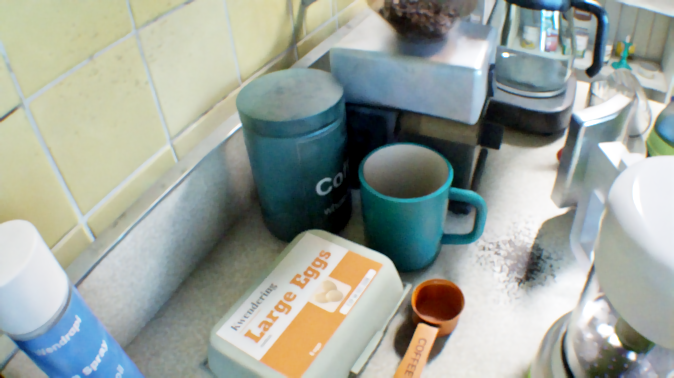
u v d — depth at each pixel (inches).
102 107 12.77
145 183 15.28
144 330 15.76
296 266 14.09
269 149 15.42
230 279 17.41
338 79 16.35
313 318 12.61
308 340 12.07
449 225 18.62
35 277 8.22
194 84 16.19
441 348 14.43
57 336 8.97
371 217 15.78
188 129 16.66
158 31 13.88
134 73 13.52
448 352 14.29
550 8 19.74
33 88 10.41
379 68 15.94
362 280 13.48
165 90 14.98
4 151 10.07
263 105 15.38
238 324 12.61
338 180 17.02
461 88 15.02
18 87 10.03
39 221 11.60
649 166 8.54
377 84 16.41
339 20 24.68
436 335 14.64
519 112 22.22
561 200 17.25
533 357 12.86
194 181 16.58
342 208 18.04
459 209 18.48
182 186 16.05
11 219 10.70
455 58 14.98
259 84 16.59
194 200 16.85
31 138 10.77
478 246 17.62
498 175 20.71
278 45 20.27
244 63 18.47
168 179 15.77
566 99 22.40
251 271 17.65
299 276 13.79
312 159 15.67
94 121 12.64
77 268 12.81
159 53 14.22
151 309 15.99
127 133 13.98
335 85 16.02
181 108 15.94
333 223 18.04
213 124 17.79
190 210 16.78
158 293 16.17
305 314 12.73
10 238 8.53
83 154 12.58
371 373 14.01
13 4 9.07
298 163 15.66
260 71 19.71
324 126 15.28
